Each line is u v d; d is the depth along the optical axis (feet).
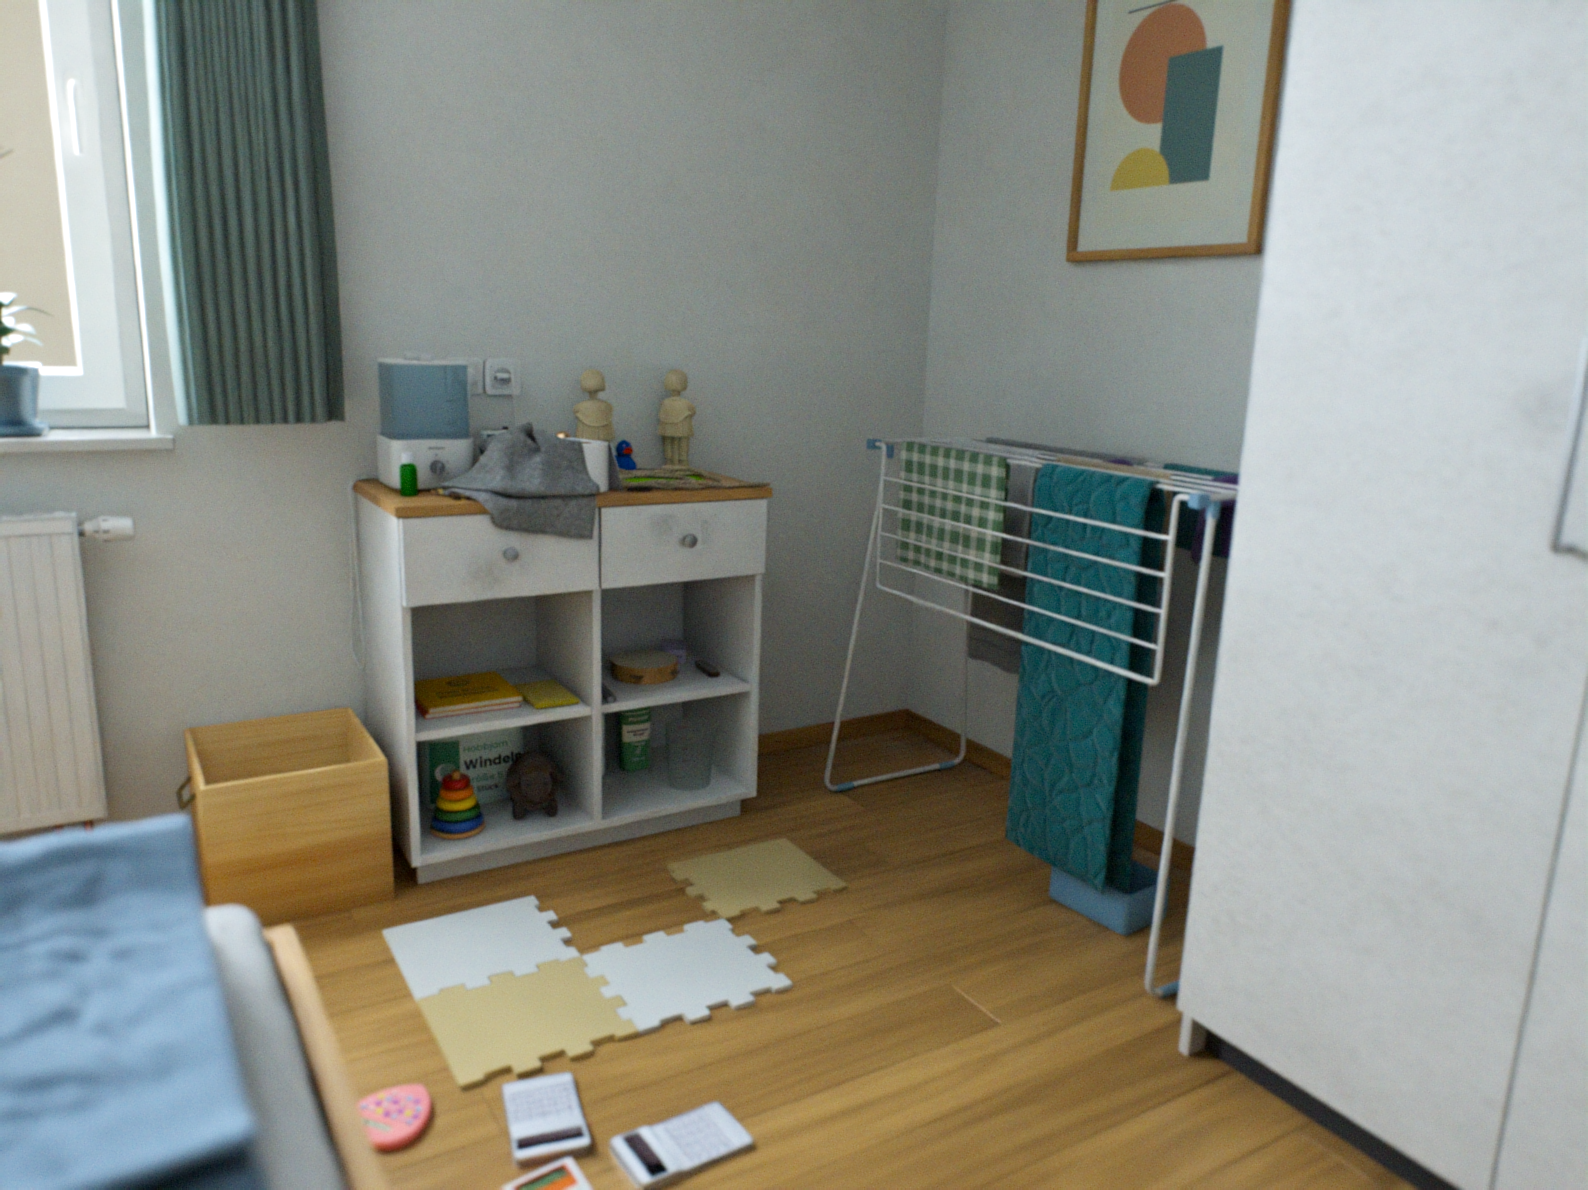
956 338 10.147
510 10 8.044
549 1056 6.035
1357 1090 5.298
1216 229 7.733
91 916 3.472
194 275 6.991
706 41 8.825
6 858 3.571
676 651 9.215
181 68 6.767
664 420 9.004
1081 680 7.252
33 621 7.052
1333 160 4.998
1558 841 4.473
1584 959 4.417
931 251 10.304
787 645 10.372
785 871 8.132
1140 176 8.233
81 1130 2.603
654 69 8.660
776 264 9.527
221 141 6.920
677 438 9.076
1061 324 9.056
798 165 9.446
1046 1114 5.732
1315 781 5.342
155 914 3.532
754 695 8.799
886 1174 5.288
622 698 8.347
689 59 8.784
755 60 9.063
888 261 10.090
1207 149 7.735
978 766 10.320
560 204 8.502
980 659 9.428
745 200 9.265
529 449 7.604
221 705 7.997
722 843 8.616
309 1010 4.158
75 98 7.114
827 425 10.111
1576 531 4.309
